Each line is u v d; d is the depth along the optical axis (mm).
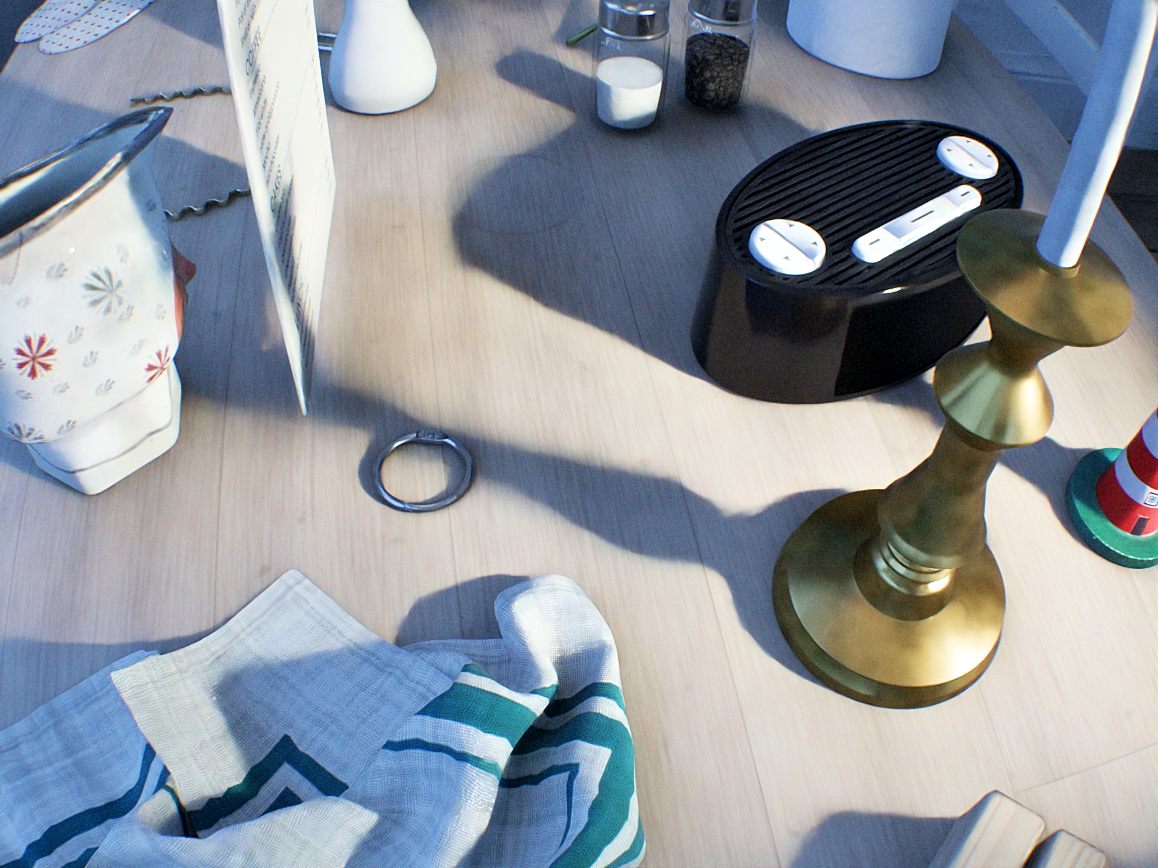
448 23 614
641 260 471
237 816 293
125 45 611
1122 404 425
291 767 311
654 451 400
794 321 383
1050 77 1794
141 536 368
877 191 421
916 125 455
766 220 401
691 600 359
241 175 509
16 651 332
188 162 517
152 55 598
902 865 297
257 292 452
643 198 500
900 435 409
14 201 325
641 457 398
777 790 314
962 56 623
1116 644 347
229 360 425
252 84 296
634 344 436
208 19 627
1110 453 397
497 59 585
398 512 379
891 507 317
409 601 355
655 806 311
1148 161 1920
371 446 398
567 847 267
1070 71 784
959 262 238
